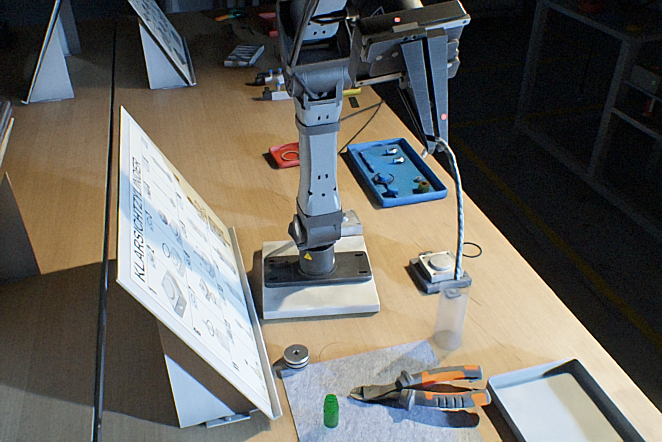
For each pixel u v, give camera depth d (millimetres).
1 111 1618
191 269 849
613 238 2596
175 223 901
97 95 1780
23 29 2331
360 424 817
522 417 822
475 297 1029
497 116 3635
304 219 943
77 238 1183
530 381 873
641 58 4447
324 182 919
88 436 807
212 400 804
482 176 3044
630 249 2531
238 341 858
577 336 951
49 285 1066
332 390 865
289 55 804
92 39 2220
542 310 1001
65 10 2002
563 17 5333
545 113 3663
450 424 816
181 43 2102
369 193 1311
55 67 1709
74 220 1235
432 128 534
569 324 973
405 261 1113
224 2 4715
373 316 993
